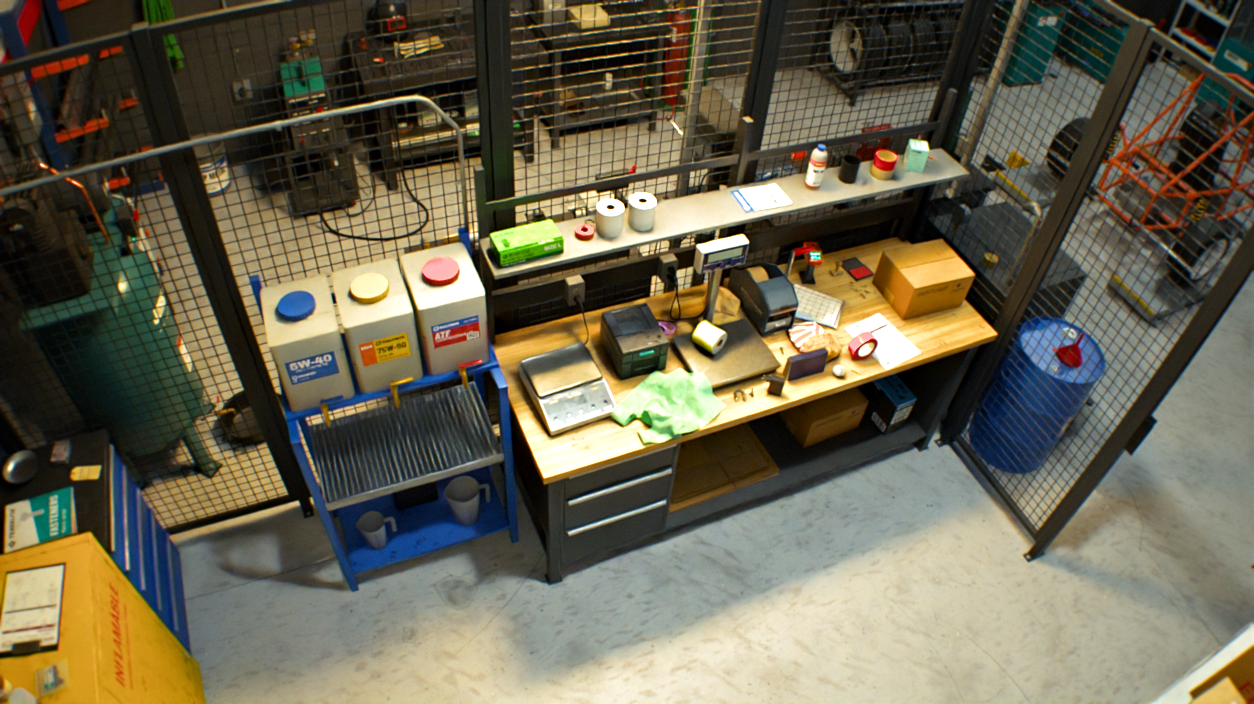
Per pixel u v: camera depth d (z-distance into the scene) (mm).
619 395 3272
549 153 6045
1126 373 4835
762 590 3698
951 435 4283
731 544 3859
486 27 2533
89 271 2921
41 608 2197
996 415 3940
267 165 5774
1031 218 5928
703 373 3306
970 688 3392
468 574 3659
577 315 3571
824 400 4049
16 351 3166
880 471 4208
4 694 1962
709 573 3745
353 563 3474
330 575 3594
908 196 4013
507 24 2559
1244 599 3715
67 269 2779
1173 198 5899
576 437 3114
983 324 3707
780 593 3691
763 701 3328
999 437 4148
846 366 3462
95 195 3042
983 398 4338
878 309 3727
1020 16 3661
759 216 3218
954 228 4154
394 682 3275
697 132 3729
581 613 3566
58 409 3542
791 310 3505
